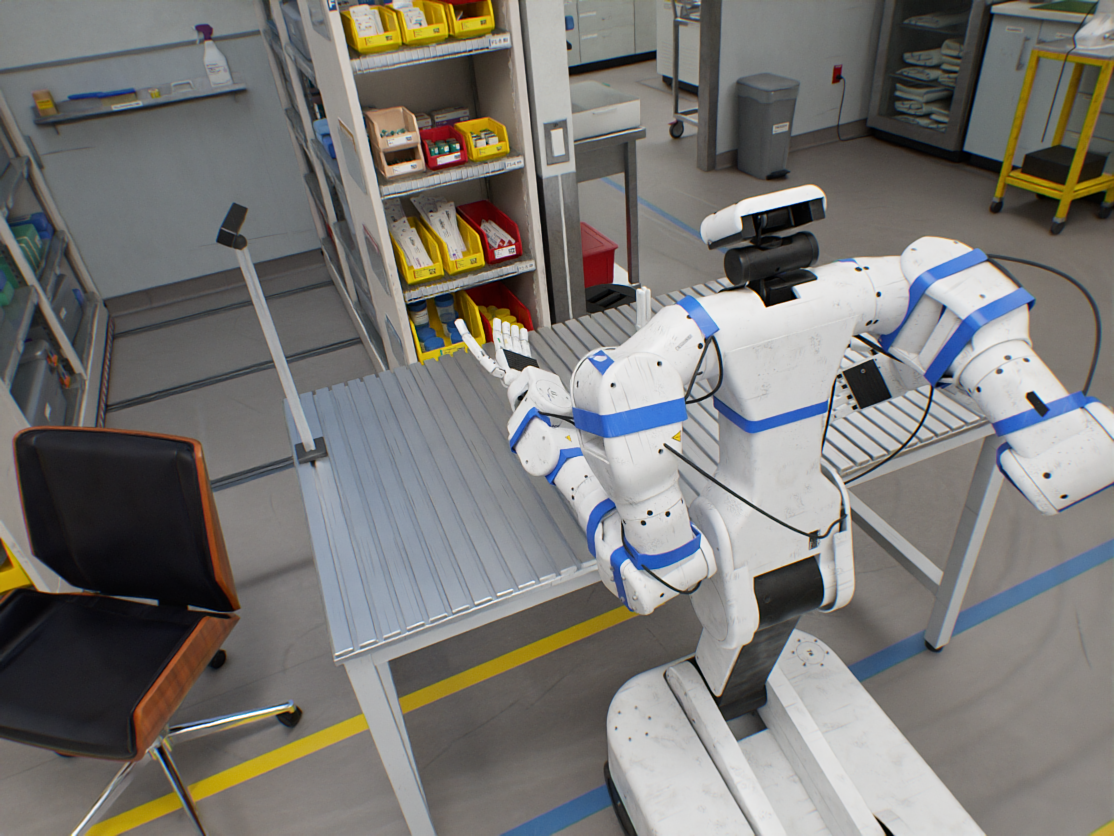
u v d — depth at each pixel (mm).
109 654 1661
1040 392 894
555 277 2311
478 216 2426
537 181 2173
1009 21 4245
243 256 1327
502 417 1630
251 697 2069
